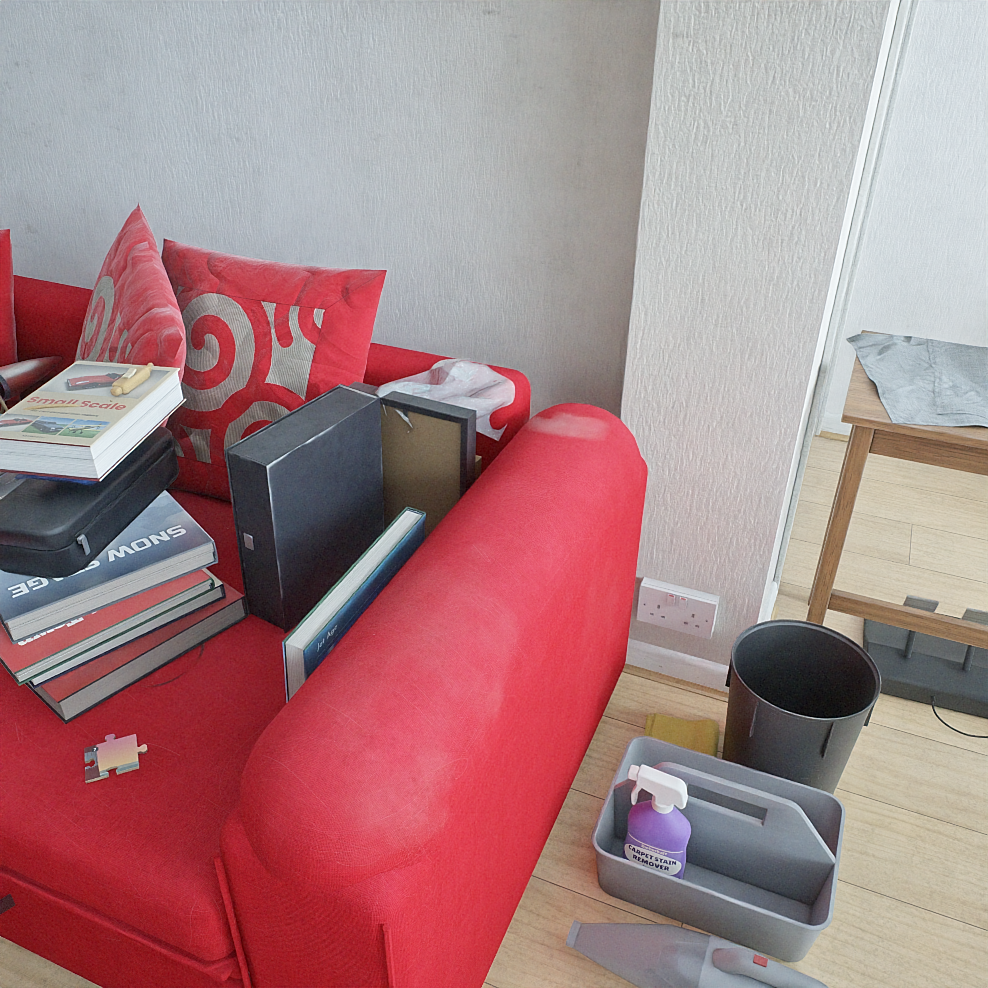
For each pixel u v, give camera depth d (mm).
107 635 1186
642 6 1449
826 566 1705
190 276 1590
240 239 1983
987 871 1509
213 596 1324
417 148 1718
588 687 1493
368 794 864
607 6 1469
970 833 1571
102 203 2085
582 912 1439
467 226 1756
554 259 1720
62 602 1173
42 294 1839
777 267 1395
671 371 1548
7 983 1334
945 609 2077
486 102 1623
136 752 1138
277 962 990
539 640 1130
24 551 1183
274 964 996
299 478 1247
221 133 1869
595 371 1802
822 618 1765
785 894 1458
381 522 1469
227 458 1217
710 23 1268
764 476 1577
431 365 1571
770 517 1611
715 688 1833
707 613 1733
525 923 1422
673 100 1336
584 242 1680
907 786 1654
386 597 1089
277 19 1700
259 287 1534
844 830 1573
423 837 895
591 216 1651
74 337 1821
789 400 1492
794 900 1457
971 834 1569
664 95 1337
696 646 1819
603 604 1455
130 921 1062
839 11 1202
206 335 1559
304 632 1049
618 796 1499
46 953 1284
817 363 1634
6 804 1087
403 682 953
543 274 1743
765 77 1274
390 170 1762
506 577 1119
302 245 1927
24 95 2020
